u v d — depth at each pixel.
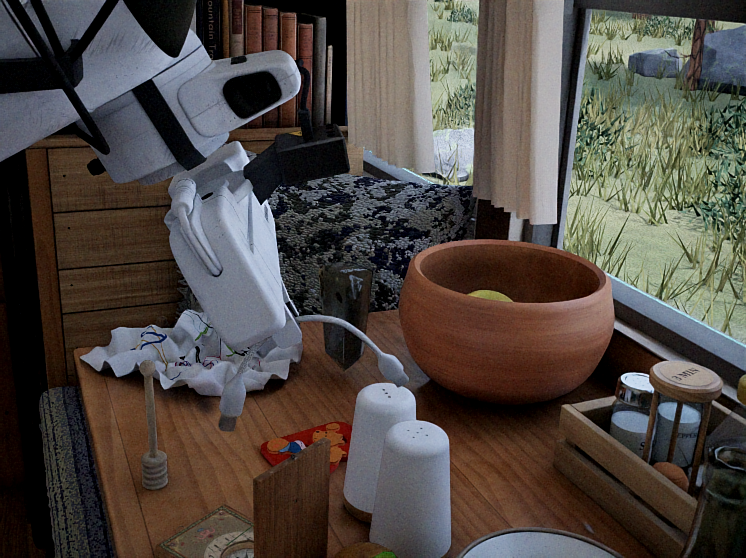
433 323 0.786
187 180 0.480
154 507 0.663
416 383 0.882
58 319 1.344
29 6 0.359
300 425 0.791
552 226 1.071
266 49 1.393
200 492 0.685
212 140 0.504
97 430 0.767
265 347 0.913
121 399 0.823
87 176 1.291
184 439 0.759
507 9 0.928
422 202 1.147
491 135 0.998
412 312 0.811
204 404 0.821
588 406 0.724
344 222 1.177
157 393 0.837
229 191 0.509
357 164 1.462
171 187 0.567
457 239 1.148
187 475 0.706
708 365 0.797
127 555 0.609
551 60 0.895
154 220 1.355
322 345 0.960
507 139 0.972
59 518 1.047
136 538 0.627
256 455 0.740
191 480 0.700
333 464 0.721
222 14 1.348
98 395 0.828
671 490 0.611
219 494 0.683
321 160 0.518
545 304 0.757
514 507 0.684
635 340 0.856
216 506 0.668
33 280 1.355
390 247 1.153
